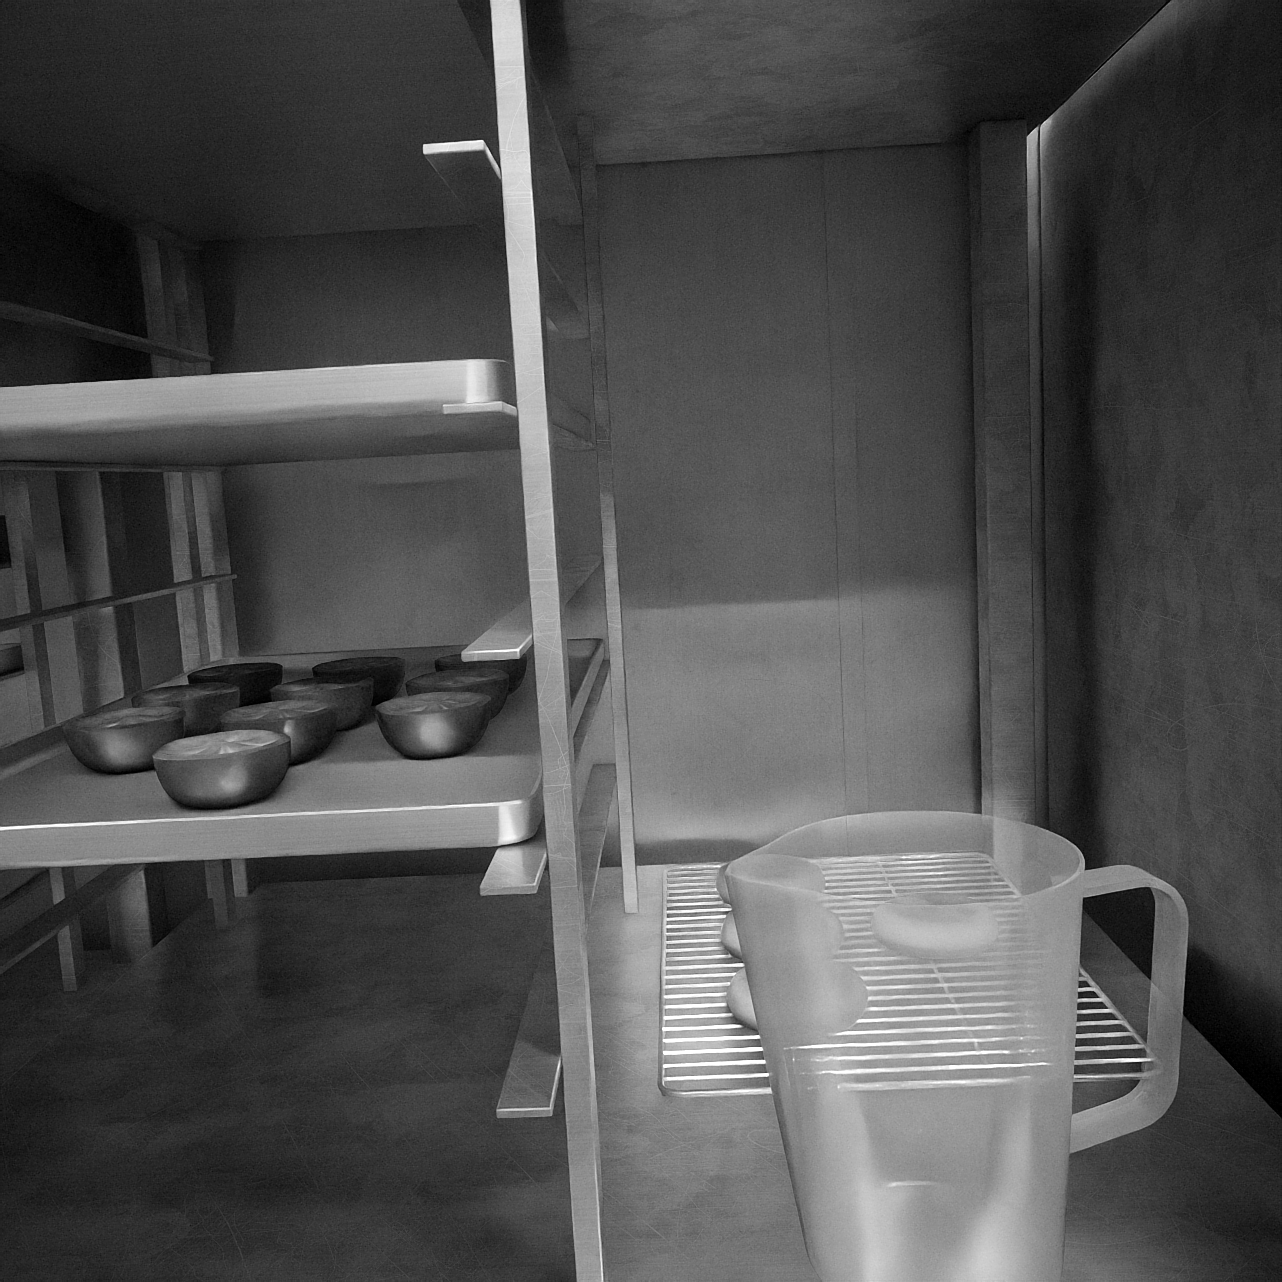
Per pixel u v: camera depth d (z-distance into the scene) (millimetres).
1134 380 894
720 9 745
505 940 980
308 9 533
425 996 880
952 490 1136
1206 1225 571
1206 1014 825
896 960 897
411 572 1159
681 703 1169
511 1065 511
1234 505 745
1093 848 1040
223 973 945
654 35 783
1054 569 1107
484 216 531
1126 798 955
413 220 957
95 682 1093
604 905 1049
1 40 548
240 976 937
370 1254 585
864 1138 661
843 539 1142
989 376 1047
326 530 1156
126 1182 659
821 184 1103
